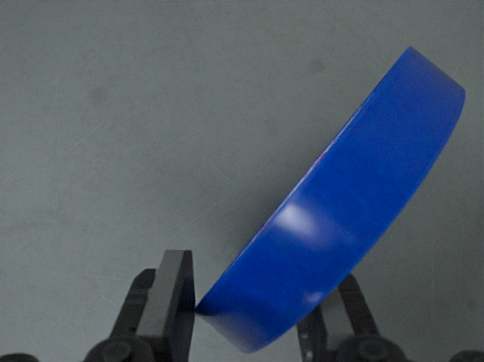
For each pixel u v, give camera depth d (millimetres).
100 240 164
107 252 163
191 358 157
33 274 160
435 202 176
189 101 179
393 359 67
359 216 74
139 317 87
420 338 163
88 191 168
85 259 162
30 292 158
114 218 166
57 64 179
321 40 189
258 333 88
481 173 180
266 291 81
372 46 190
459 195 177
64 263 161
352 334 75
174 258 103
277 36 188
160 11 188
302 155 176
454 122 80
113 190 169
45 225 164
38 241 163
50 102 175
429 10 197
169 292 89
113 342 72
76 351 154
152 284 99
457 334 164
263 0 192
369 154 75
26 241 162
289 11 191
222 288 86
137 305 91
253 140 177
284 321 82
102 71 180
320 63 186
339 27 191
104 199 168
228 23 188
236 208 170
